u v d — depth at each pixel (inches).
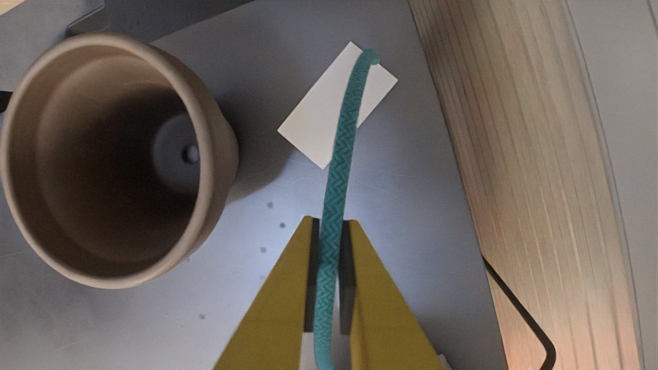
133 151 9.96
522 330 22.88
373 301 2.82
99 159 9.04
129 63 7.41
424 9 25.05
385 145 9.95
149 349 11.40
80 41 6.55
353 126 4.09
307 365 10.80
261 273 10.69
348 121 4.08
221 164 6.81
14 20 49.38
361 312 2.68
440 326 10.23
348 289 3.05
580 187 10.46
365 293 2.91
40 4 48.61
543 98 11.36
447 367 9.64
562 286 14.02
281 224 10.47
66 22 48.35
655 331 5.29
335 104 9.91
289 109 10.15
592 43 5.14
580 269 11.94
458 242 9.96
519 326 23.65
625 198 5.43
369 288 2.98
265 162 10.37
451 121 28.27
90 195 8.60
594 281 11.02
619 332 10.01
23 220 7.12
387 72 9.67
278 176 10.36
